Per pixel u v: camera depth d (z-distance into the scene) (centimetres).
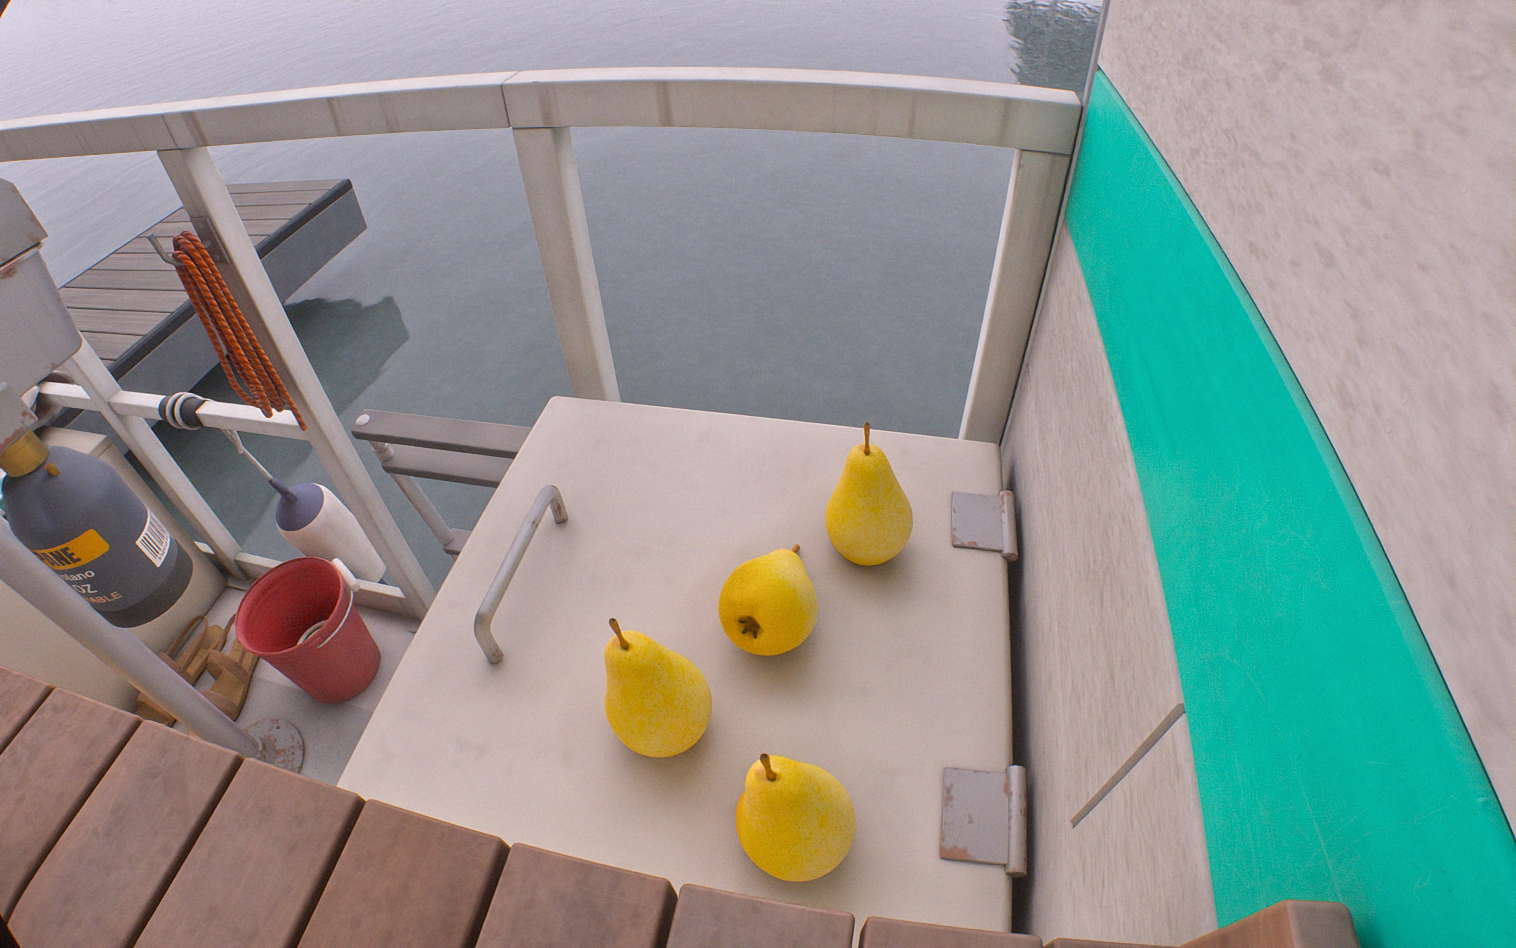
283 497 124.0
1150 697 28.5
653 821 43.0
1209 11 27.3
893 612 53.8
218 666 117.8
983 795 43.3
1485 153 12.7
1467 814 11.6
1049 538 50.4
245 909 18.8
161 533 59.0
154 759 22.1
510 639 52.6
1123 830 28.5
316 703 116.8
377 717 47.7
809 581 49.4
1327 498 18.0
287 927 18.5
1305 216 20.0
